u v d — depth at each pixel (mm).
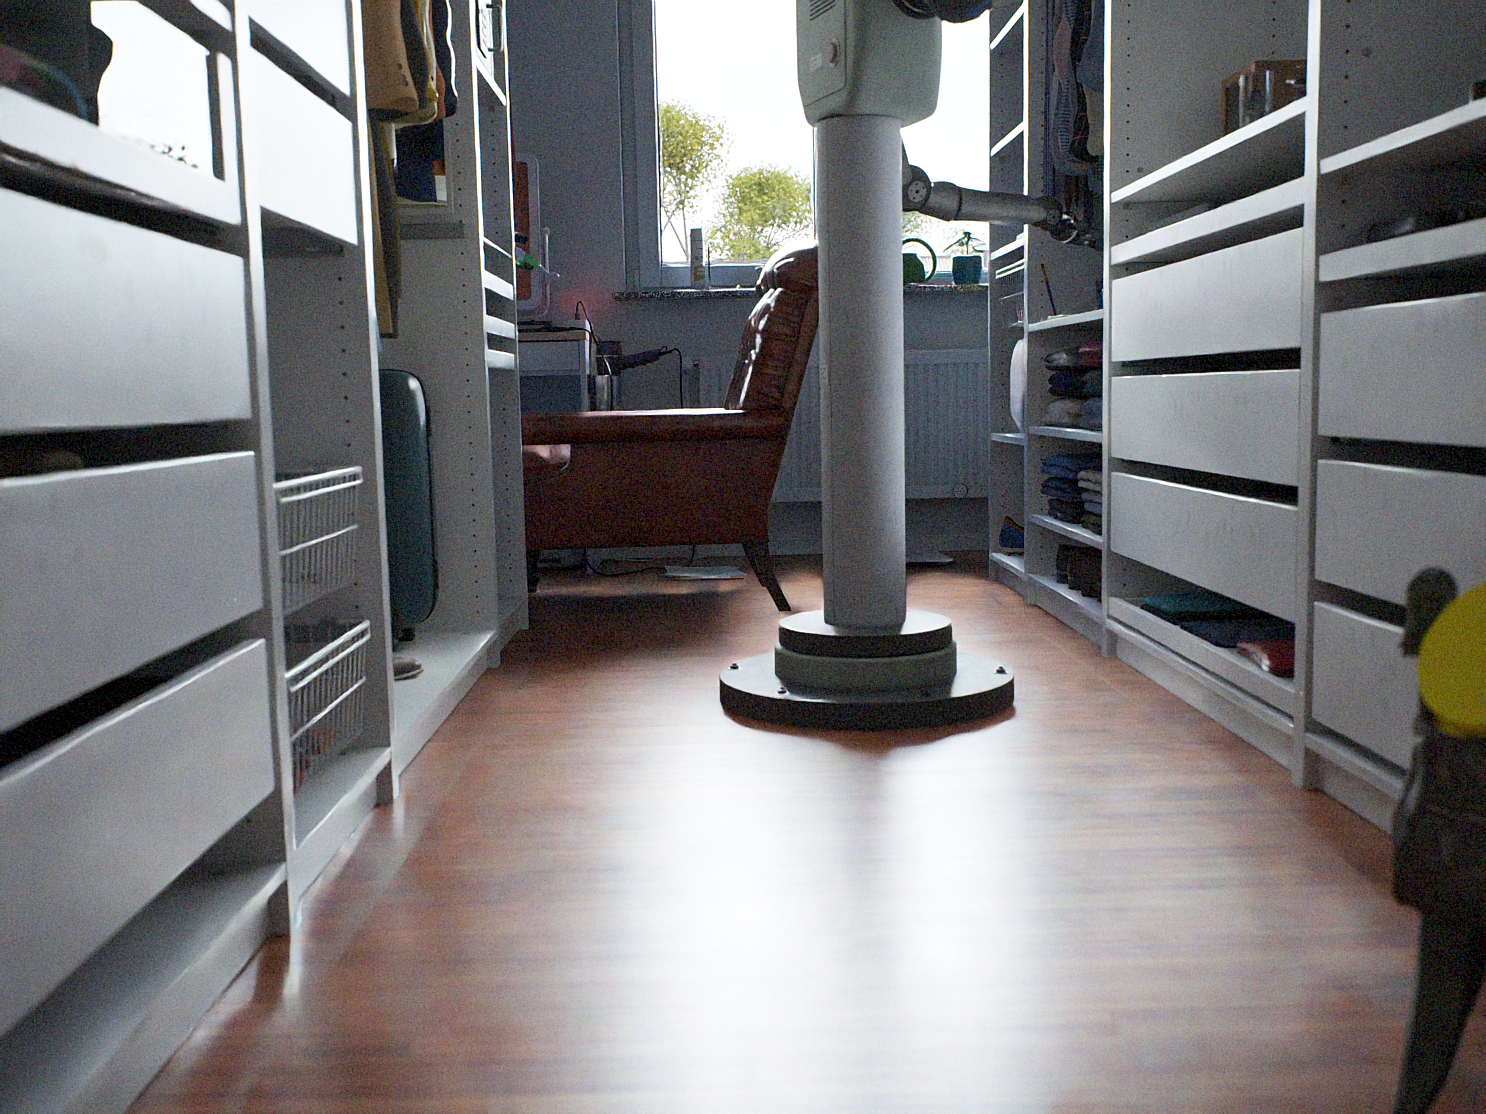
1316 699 1951
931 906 1576
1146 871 1674
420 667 2528
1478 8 1881
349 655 1879
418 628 3014
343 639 1830
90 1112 1093
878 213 2498
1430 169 1873
